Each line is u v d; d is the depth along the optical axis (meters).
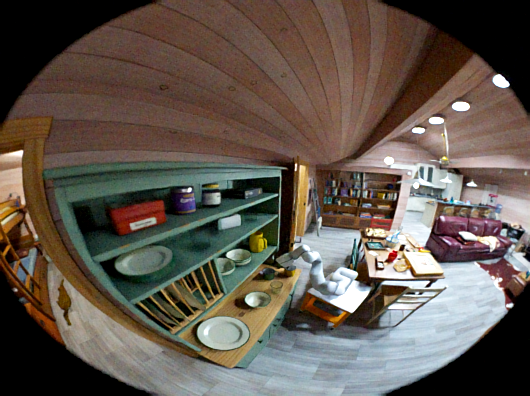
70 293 0.595
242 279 0.695
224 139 0.802
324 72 0.524
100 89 0.180
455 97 0.899
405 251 1.325
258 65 0.401
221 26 0.136
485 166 1.689
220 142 0.775
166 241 0.542
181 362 0.365
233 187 0.926
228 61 0.334
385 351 0.386
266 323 0.551
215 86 0.469
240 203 0.669
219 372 0.330
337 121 1.408
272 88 0.607
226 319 0.550
